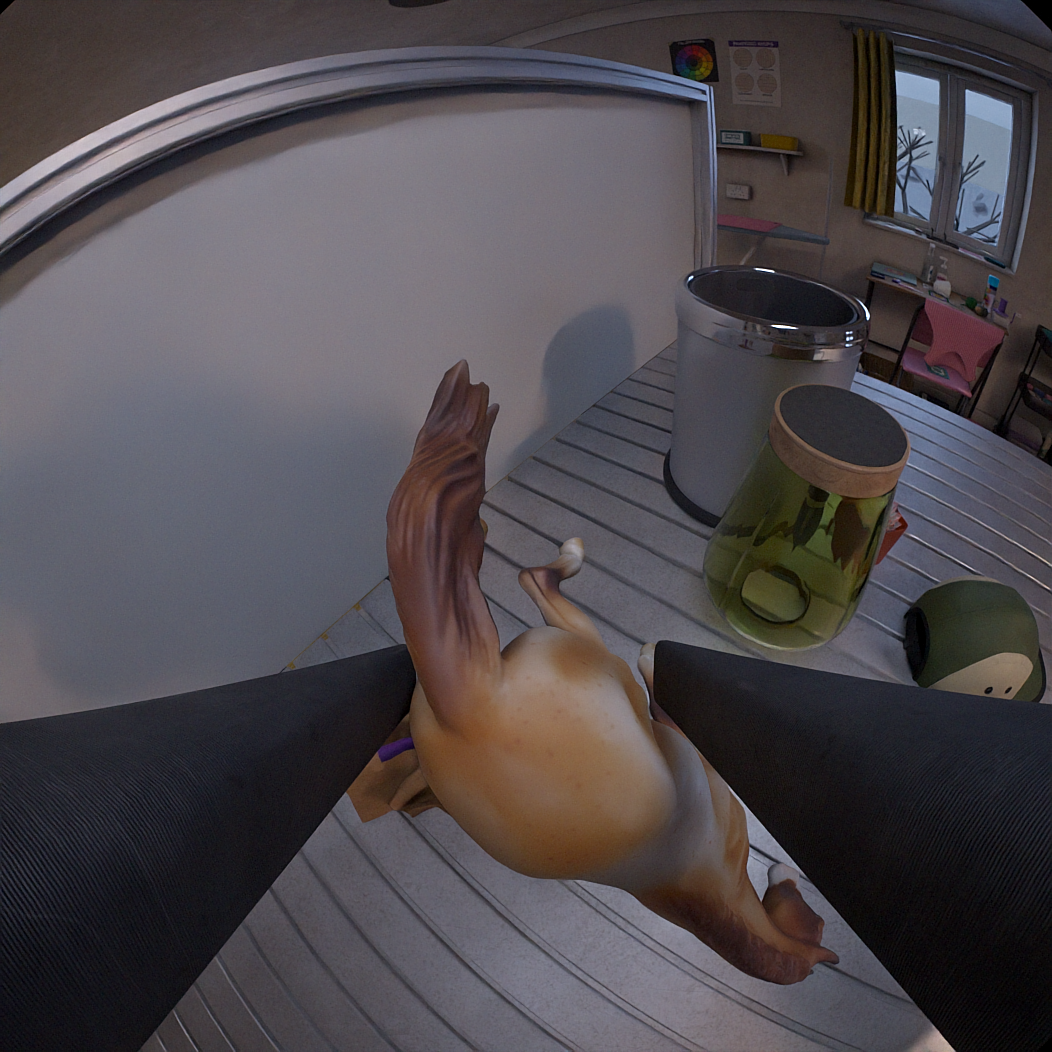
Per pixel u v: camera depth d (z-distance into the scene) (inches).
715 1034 7.52
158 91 36.90
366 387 17.71
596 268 24.90
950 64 23.75
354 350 16.47
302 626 20.42
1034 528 16.56
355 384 17.24
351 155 11.98
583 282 24.66
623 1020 8.65
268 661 19.53
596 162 20.37
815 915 3.97
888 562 18.29
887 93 35.86
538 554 22.88
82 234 6.99
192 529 14.29
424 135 13.35
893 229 58.19
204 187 9.13
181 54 29.35
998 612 11.21
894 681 14.59
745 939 3.28
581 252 23.28
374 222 14.20
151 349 10.55
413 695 3.63
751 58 50.81
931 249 52.92
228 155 9.04
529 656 3.26
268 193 10.79
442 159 14.53
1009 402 55.01
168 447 12.41
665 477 24.57
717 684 2.57
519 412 25.85
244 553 16.50
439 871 13.35
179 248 9.66
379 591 22.96
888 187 52.55
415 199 14.82
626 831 2.77
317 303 14.33
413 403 19.96
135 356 10.23
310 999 9.66
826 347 13.17
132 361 10.21
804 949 3.42
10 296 6.00
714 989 8.83
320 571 20.00
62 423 9.05
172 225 9.08
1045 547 15.47
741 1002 8.37
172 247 9.47
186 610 15.18
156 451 12.11
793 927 3.78
